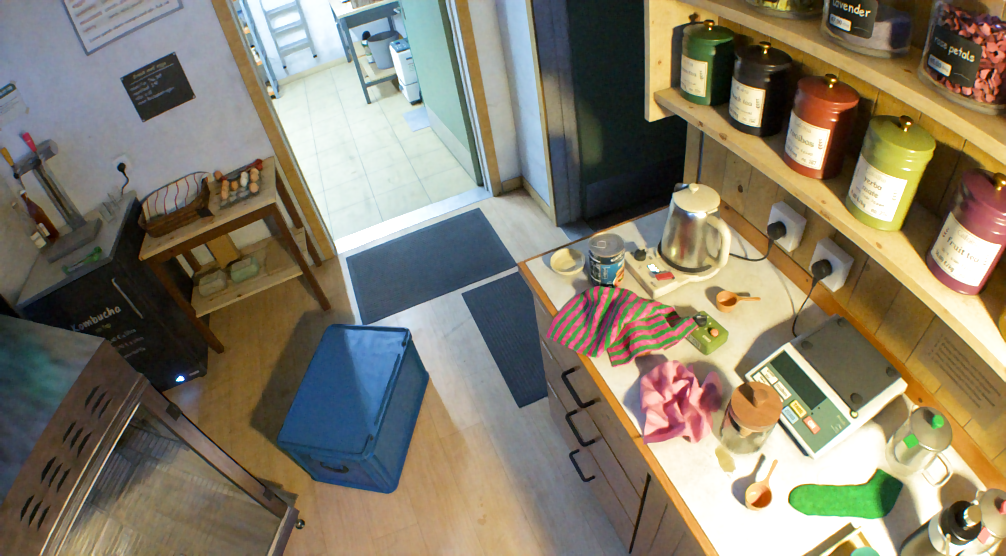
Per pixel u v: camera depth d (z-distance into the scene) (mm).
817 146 774
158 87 1962
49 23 1533
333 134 4193
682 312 1164
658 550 1150
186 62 1957
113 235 1899
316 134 4263
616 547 1622
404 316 2544
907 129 619
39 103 1715
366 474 1800
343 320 2588
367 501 1872
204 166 2308
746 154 906
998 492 605
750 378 976
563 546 1656
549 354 1516
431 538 1739
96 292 1855
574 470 1854
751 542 778
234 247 2568
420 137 3864
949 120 480
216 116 2181
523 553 1658
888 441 842
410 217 3124
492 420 2061
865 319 966
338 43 5454
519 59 2391
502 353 2290
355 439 1717
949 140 632
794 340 979
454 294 2601
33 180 1904
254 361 2474
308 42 5304
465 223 2993
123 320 1997
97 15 1624
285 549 1754
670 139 2656
